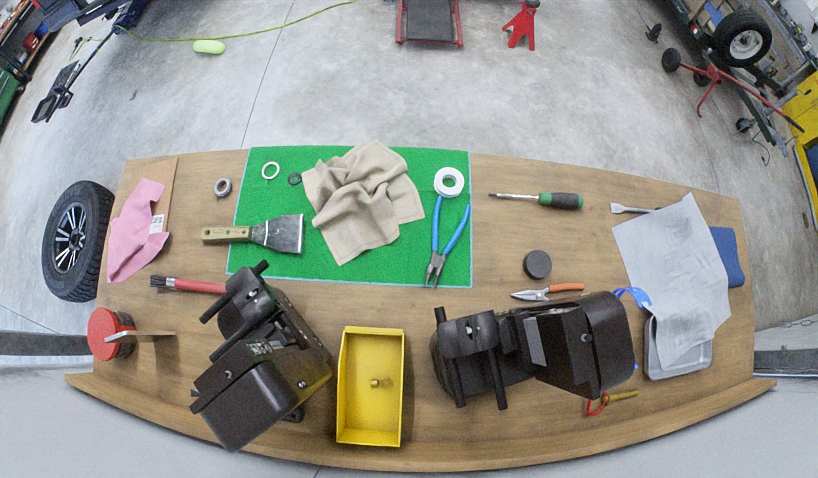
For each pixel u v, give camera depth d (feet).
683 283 1.981
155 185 2.035
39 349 1.388
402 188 2.057
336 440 1.492
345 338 1.758
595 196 2.122
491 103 5.726
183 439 1.374
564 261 2.001
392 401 1.766
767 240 5.345
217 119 5.546
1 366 0.989
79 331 4.404
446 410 1.772
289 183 2.063
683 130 5.923
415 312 1.906
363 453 1.487
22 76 6.423
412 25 5.752
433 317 1.902
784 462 0.561
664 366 1.789
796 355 1.465
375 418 1.739
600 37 6.509
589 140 5.633
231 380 0.926
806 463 0.431
